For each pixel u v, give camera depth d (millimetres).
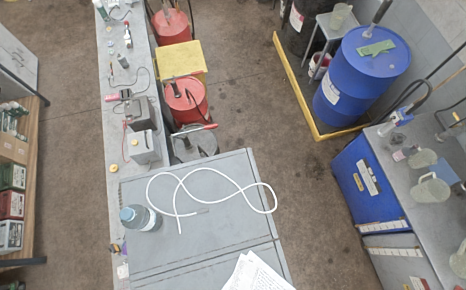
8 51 2694
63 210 2529
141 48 2209
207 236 753
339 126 2728
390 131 1898
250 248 741
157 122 1931
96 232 2452
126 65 2099
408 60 2005
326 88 2418
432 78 2003
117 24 2315
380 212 1970
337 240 2445
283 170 2711
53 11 3585
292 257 2384
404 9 2099
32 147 2593
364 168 2038
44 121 2910
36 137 2636
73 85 3105
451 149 1847
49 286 2273
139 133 1673
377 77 1934
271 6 3665
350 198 2387
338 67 2136
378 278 2323
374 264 2249
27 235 2267
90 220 2494
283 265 726
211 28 3489
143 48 2209
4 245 2073
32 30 3444
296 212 2543
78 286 2275
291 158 2765
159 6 3643
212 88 3107
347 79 2102
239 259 729
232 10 3626
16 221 2228
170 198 795
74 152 2768
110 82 2068
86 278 2300
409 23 2085
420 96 2153
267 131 2888
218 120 2937
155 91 2039
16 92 2826
